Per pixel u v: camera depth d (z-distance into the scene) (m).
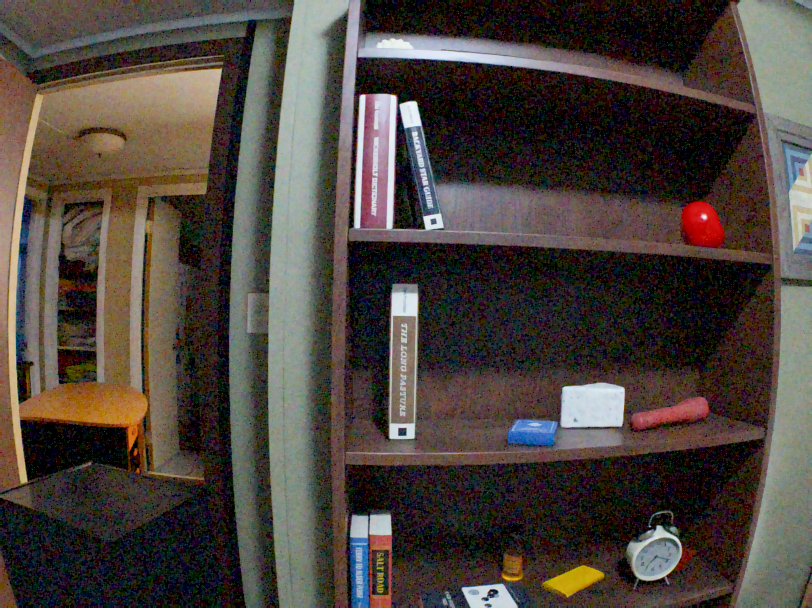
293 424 0.922
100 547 0.888
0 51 1.228
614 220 0.948
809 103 1.002
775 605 0.978
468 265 0.931
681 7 0.802
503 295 0.934
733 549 0.746
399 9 0.933
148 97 2.117
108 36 1.455
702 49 0.864
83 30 1.407
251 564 1.469
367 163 0.703
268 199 1.490
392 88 0.803
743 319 0.809
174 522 1.145
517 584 0.796
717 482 0.843
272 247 0.921
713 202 0.902
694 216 0.760
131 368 3.354
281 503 0.914
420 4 0.923
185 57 1.470
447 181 0.932
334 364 0.679
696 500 0.906
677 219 0.956
